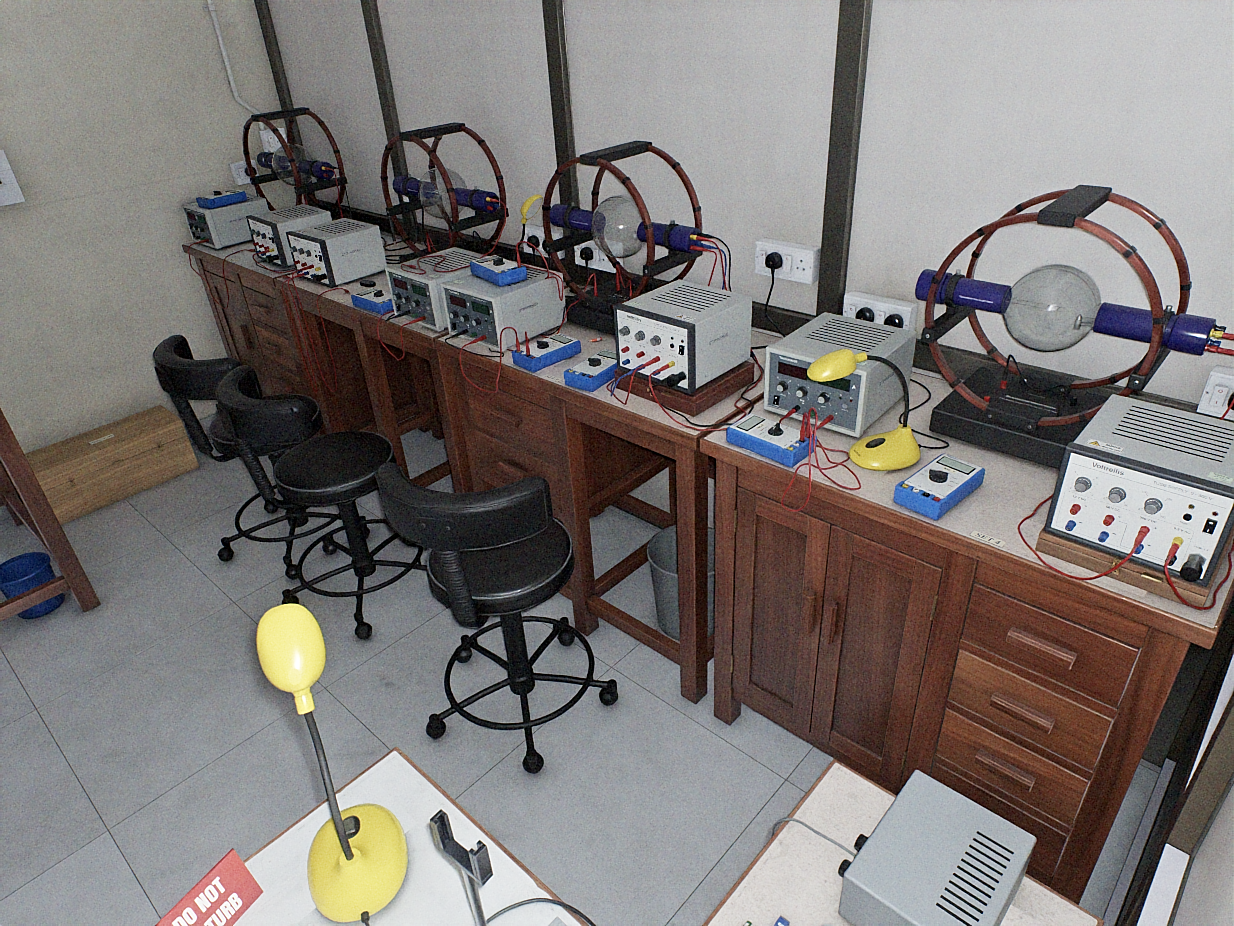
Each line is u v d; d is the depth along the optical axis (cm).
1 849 195.4
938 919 92.0
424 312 235.8
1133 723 134.0
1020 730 150.7
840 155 187.7
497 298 211.1
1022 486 150.9
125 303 332.3
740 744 210.0
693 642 210.4
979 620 146.6
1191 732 187.8
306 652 81.4
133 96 311.6
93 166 309.1
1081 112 154.0
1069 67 152.3
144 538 306.8
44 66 288.8
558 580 191.5
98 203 314.2
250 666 244.5
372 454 248.1
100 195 313.8
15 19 278.9
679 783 200.8
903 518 145.4
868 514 150.5
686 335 173.2
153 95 316.4
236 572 285.3
